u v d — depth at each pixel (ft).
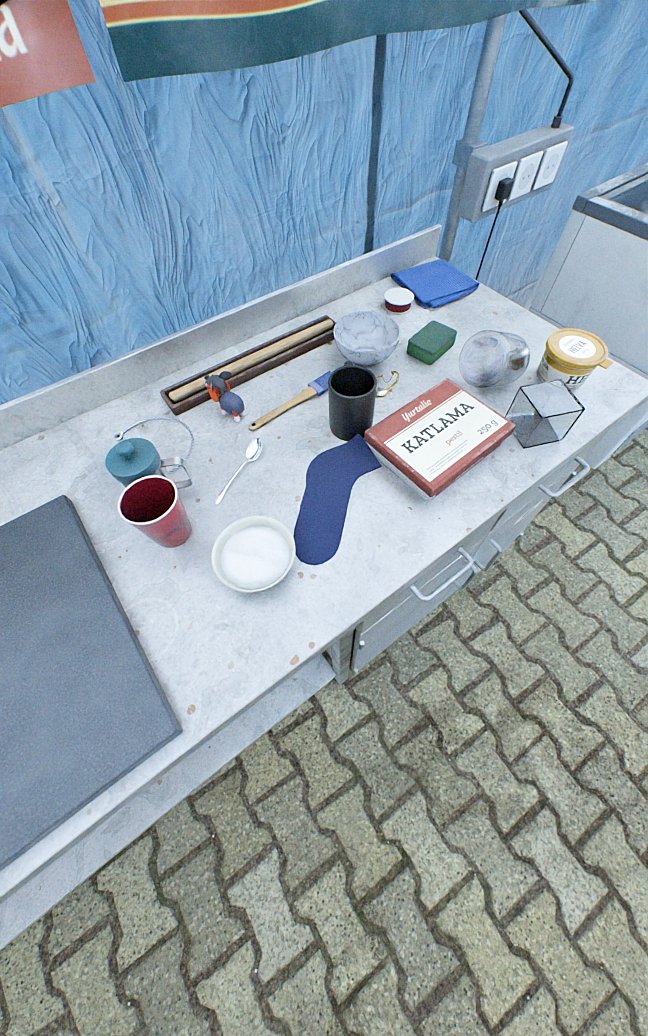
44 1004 3.068
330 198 3.441
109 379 2.383
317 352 2.710
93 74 2.154
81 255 2.628
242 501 2.094
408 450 2.074
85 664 1.604
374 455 2.223
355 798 3.707
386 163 3.507
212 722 1.564
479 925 3.276
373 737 3.960
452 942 3.238
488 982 3.118
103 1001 3.079
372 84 3.024
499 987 3.105
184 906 3.344
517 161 3.221
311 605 1.804
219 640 1.727
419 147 3.610
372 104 3.117
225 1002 3.073
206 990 3.105
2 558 1.849
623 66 4.419
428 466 2.019
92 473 2.197
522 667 4.289
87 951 3.219
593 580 4.791
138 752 1.446
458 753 3.893
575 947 3.225
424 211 4.134
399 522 2.022
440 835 3.574
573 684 4.198
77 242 2.559
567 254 4.176
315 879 3.429
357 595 1.827
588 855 3.498
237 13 2.087
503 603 4.653
